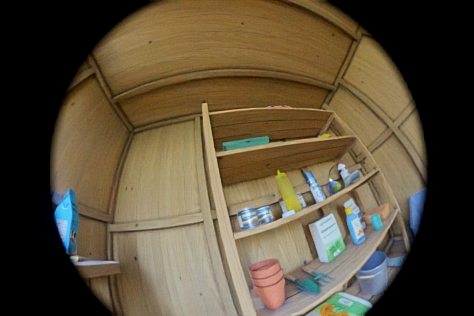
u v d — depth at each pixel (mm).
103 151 680
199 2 343
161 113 1144
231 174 728
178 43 596
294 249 668
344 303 286
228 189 880
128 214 701
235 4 399
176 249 634
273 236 719
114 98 703
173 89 954
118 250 541
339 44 620
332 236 544
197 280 544
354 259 339
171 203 792
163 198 806
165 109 1117
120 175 863
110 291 322
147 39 466
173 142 1097
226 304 450
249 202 796
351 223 506
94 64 358
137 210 731
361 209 762
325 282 314
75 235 160
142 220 699
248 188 892
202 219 719
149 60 626
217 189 455
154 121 1196
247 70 904
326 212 764
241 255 651
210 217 730
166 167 946
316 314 329
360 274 356
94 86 463
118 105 824
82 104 388
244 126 879
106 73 506
